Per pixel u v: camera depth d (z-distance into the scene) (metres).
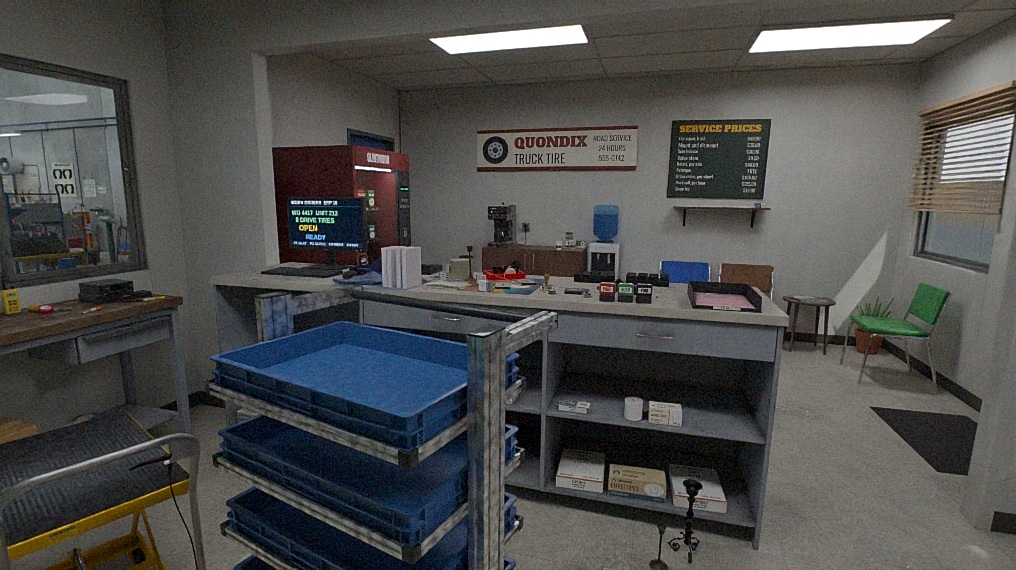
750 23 3.523
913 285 4.371
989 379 2.152
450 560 1.005
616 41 3.986
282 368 1.237
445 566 0.989
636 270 5.458
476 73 5.077
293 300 1.321
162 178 3.110
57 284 2.576
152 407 2.940
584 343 2.134
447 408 0.938
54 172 12.679
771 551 2.052
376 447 0.858
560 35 3.737
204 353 3.383
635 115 5.201
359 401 0.888
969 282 3.583
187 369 3.363
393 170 4.335
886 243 4.716
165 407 3.215
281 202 3.912
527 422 2.867
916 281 4.325
